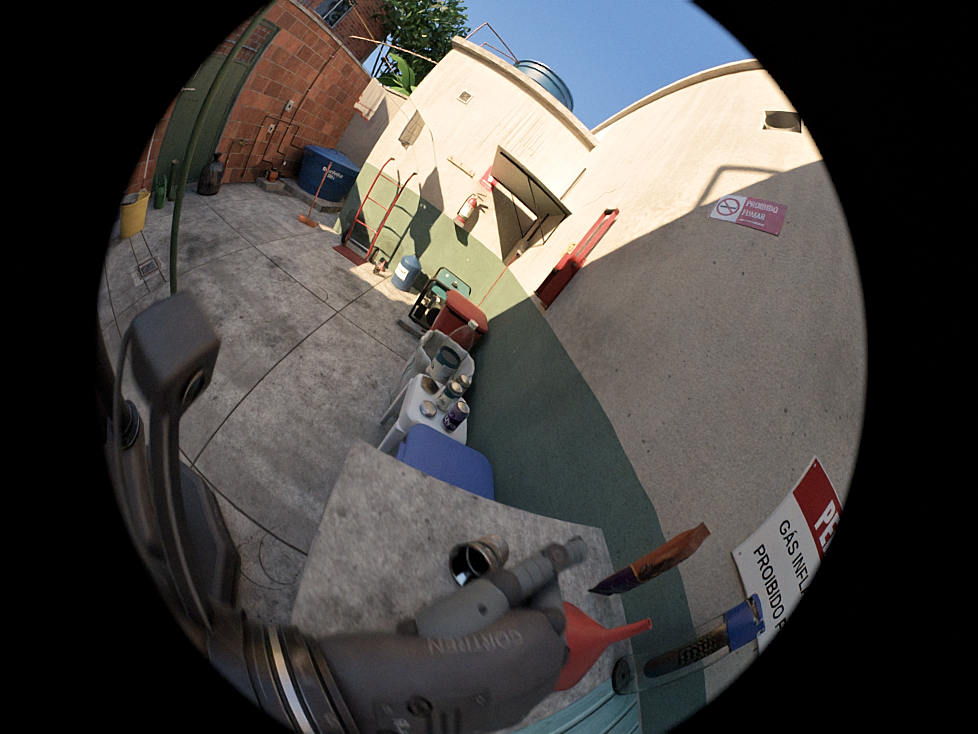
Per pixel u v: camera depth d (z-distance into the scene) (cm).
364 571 12.3
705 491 22.8
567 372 74.1
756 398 19.8
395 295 234.4
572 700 6.9
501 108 177.7
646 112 107.1
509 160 134.4
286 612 28.6
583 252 95.4
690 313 40.4
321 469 77.9
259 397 73.1
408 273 241.5
